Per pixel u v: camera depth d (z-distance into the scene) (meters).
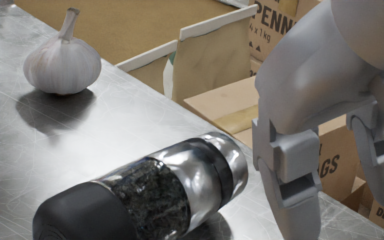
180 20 2.893
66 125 0.696
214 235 0.606
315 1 1.839
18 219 0.594
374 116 0.450
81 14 2.839
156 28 2.823
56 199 0.522
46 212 0.521
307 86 0.374
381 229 0.635
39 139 0.676
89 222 0.510
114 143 0.684
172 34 2.802
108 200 0.523
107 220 0.516
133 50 2.680
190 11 2.960
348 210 0.649
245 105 1.517
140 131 0.703
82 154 0.666
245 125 1.461
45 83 0.709
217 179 0.580
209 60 1.765
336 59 0.359
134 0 2.977
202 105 1.499
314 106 0.381
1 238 0.576
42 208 0.525
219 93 1.540
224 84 1.807
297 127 0.401
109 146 0.680
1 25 0.823
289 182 0.465
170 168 0.562
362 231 0.630
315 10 0.368
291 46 0.375
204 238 0.602
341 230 0.628
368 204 1.903
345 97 0.378
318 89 0.371
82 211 0.512
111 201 0.524
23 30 0.820
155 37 2.770
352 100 0.384
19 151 0.659
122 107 0.729
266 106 0.408
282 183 0.465
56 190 0.626
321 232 0.624
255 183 0.663
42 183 0.630
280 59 0.383
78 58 0.707
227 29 1.800
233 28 1.812
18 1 2.860
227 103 1.515
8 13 0.845
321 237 0.619
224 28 1.793
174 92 1.771
